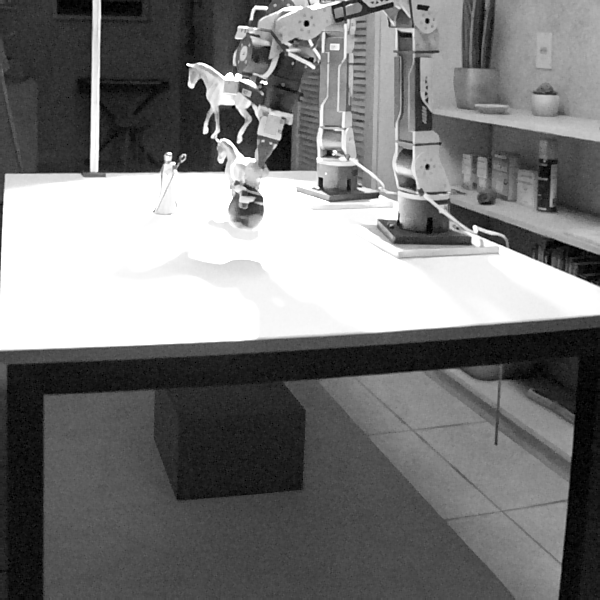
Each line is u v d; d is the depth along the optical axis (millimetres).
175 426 1582
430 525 1469
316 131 3422
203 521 1488
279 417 1589
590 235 2029
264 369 1019
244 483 1580
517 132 2714
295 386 2111
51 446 1768
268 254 1414
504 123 2334
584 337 1098
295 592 1281
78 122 7606
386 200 1848
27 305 1116
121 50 7672
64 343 977
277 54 1361
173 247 1453
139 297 1163
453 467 2124
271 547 1406
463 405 2510
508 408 2288
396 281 1255
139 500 1558
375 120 2897
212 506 1540
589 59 2429
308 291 1201
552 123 2228
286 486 1595
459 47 2956
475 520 1869
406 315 1094
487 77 2660
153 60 7733
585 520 1108
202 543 1418
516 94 2784
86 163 7528
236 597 1268
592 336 1100
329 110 1879
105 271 1293
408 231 1472
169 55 7762
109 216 1703
